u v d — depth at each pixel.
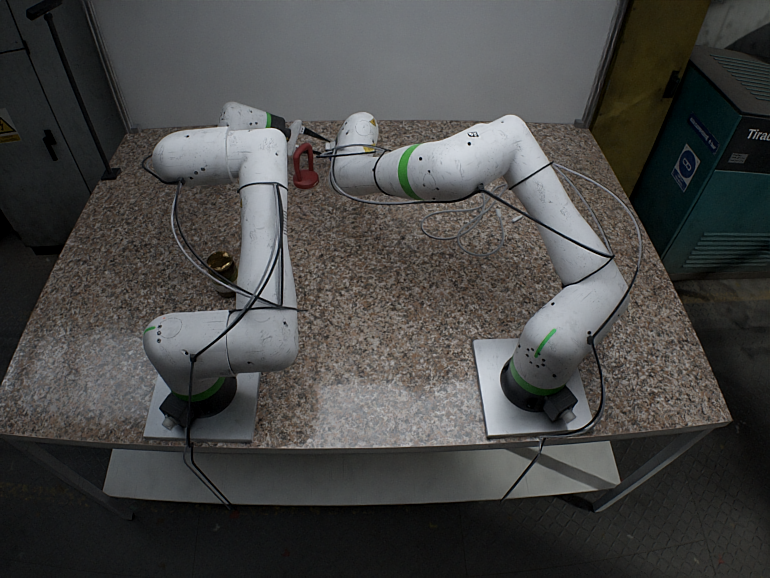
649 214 2.398
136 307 1.276
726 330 2.308
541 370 0.967
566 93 1.787
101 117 1.932
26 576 1.518
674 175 2.151
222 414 1.067
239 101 1.785
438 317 1.269
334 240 1.445
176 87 1.720
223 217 1.507
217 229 1.472
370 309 1.284
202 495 1.574
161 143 0.978
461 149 0.927
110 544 1.637
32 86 1.773
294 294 0.984
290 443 1.045
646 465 1.392
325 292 1.319
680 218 2.129
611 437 1.071
